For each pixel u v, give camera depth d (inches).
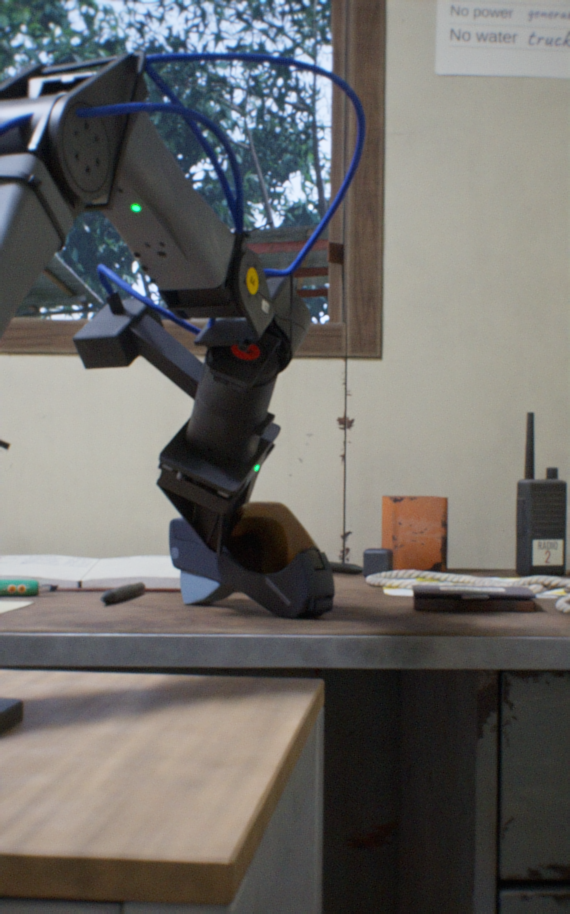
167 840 17.58
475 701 42.44
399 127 67.08
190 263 37.61
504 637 41.07
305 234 386.49
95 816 18.72
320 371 66.87
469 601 46.74
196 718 25.96
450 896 47.39
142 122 33.94
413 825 58.84
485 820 42.25
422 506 61.82
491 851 42.25
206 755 22.70
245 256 39.46
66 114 30.06
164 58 33.08
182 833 17.92
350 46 66.90
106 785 20.52
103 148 31.59
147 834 17.85
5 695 28.25
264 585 44.79
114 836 17.74
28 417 66.41
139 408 66.58
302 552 44.07
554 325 67.25
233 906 16.96
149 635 40.72
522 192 67.25
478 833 42.24
